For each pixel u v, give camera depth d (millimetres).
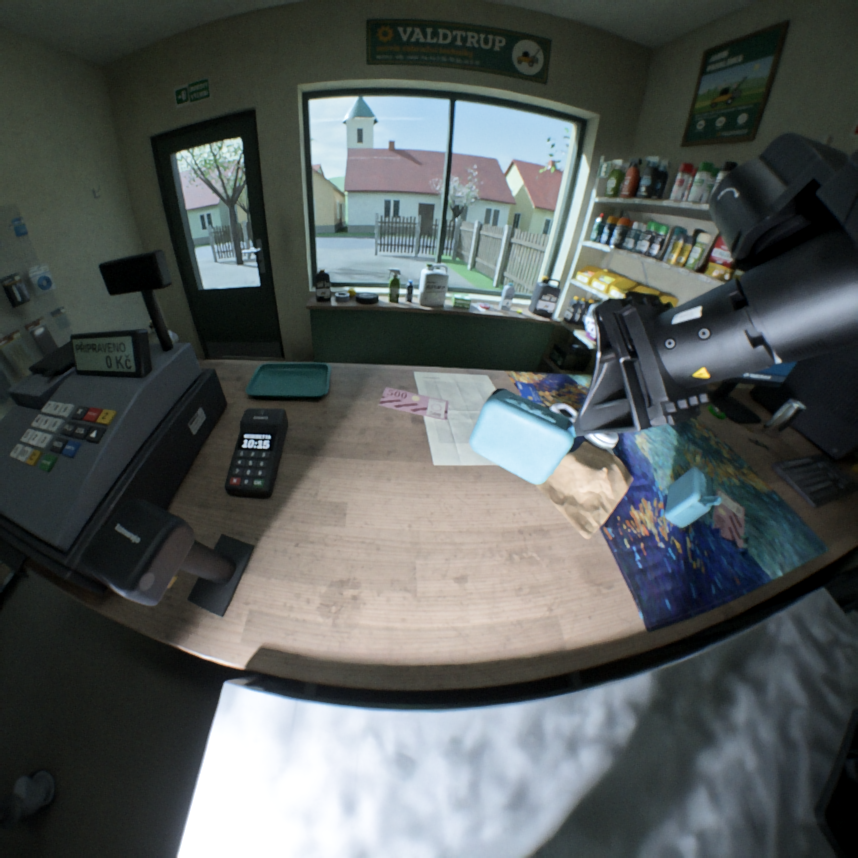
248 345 2482
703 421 433
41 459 250
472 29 827
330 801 97
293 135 1352
